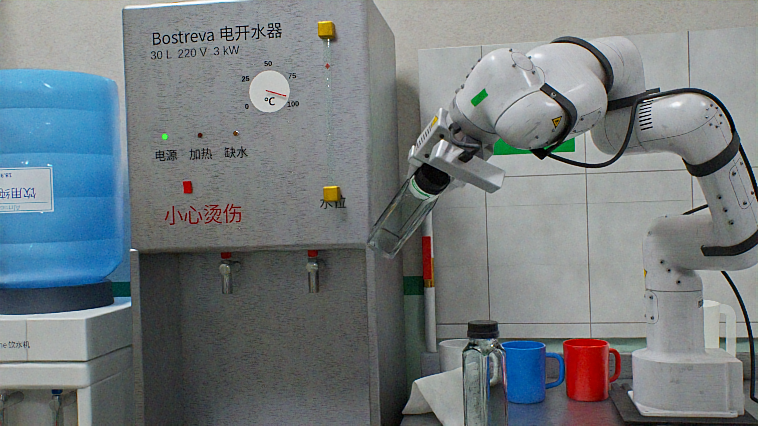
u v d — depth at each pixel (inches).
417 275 62.87
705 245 41.62
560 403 51.64
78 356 51.46
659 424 41.87
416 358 62.99
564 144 60.51
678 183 59.23
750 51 58.25
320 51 48.28
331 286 54.88
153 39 50.01
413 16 62.57
